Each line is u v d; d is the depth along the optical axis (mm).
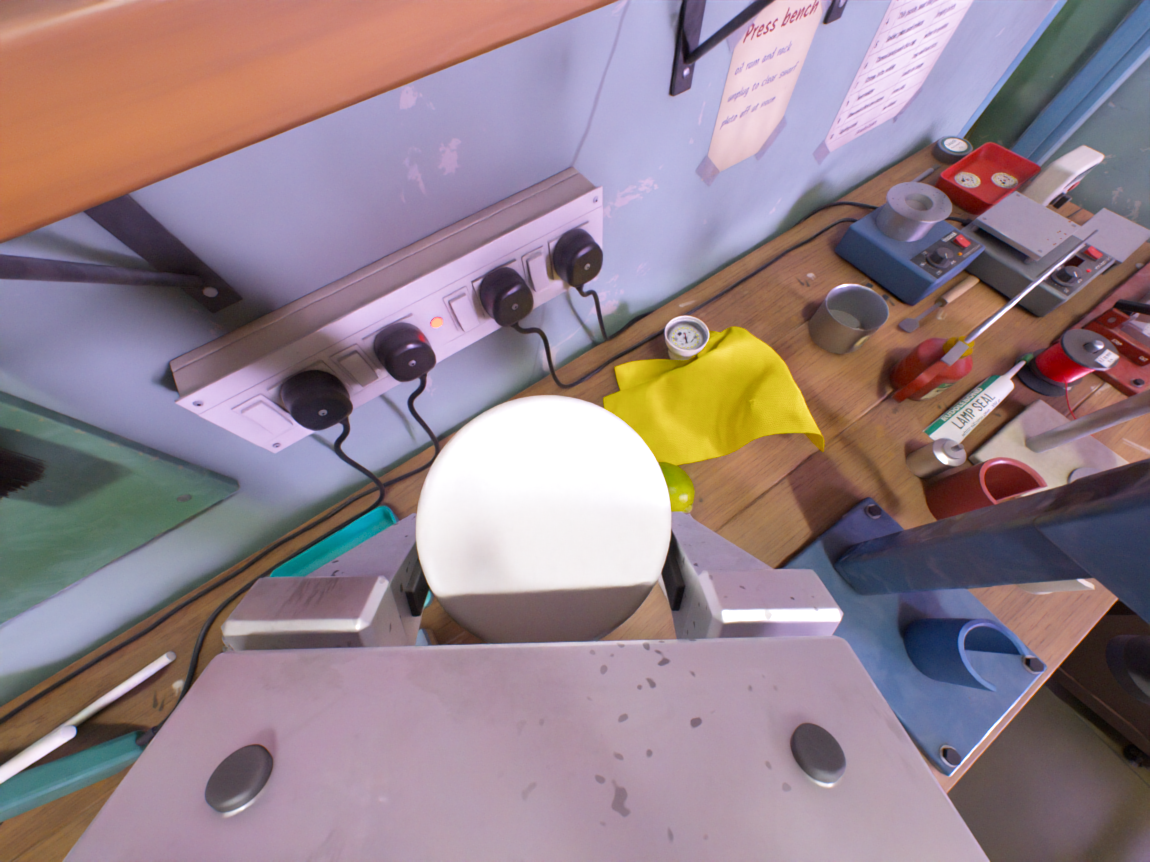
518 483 92
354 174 273
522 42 272
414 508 517
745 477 516
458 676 58
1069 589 409
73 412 282
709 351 562
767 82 426
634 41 315
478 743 51
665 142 408
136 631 470
